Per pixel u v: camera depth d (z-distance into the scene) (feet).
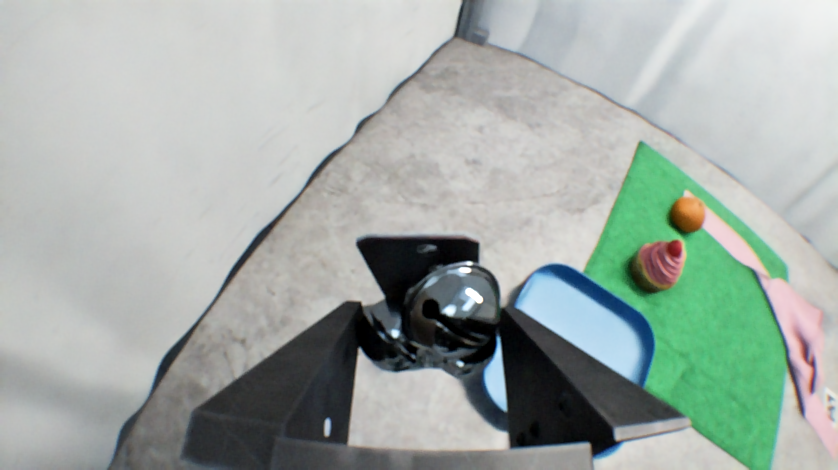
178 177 0.765
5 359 0.376
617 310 1.290
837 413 1.217
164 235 0.779
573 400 0.250
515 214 1.497
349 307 0.453
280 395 0.217
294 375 0.249
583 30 1.882
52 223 0.453
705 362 1.267
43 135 0.369
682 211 1.540
